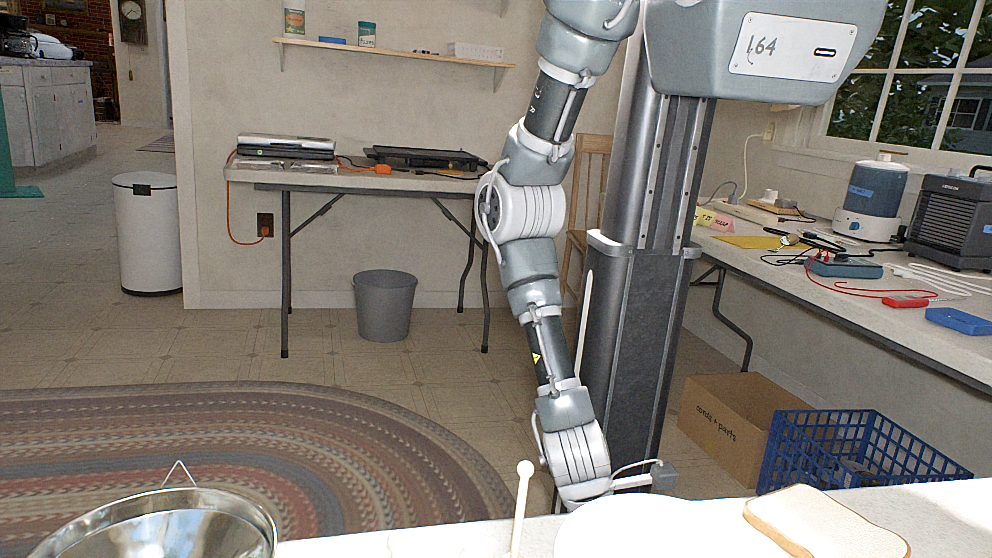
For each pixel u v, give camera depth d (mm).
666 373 959
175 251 3099
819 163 2498
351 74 2868
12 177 4770
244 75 2761
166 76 9492
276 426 2081
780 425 1881
